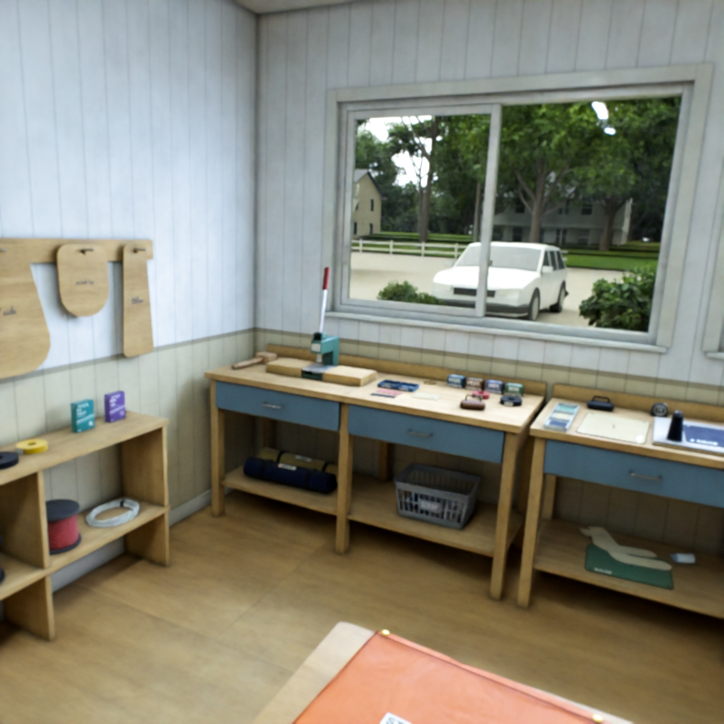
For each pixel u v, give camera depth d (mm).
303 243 3720
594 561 2852
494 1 3010
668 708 2271
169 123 3093
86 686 2257
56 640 2498
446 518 3180
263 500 3867
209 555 3193
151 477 3008
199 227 3390
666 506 3058
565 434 2602
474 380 3256
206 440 3689
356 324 3654
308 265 3731
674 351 2923
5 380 2482
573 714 1257
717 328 2818
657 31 2733
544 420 2775
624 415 2911
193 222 3342
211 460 3562
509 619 2762
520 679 2388
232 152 3558
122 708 2162
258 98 3686
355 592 2919
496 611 2817
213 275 3549
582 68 2890
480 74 3098
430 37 3176
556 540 3045
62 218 2618
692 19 2669
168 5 2987
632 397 3023
